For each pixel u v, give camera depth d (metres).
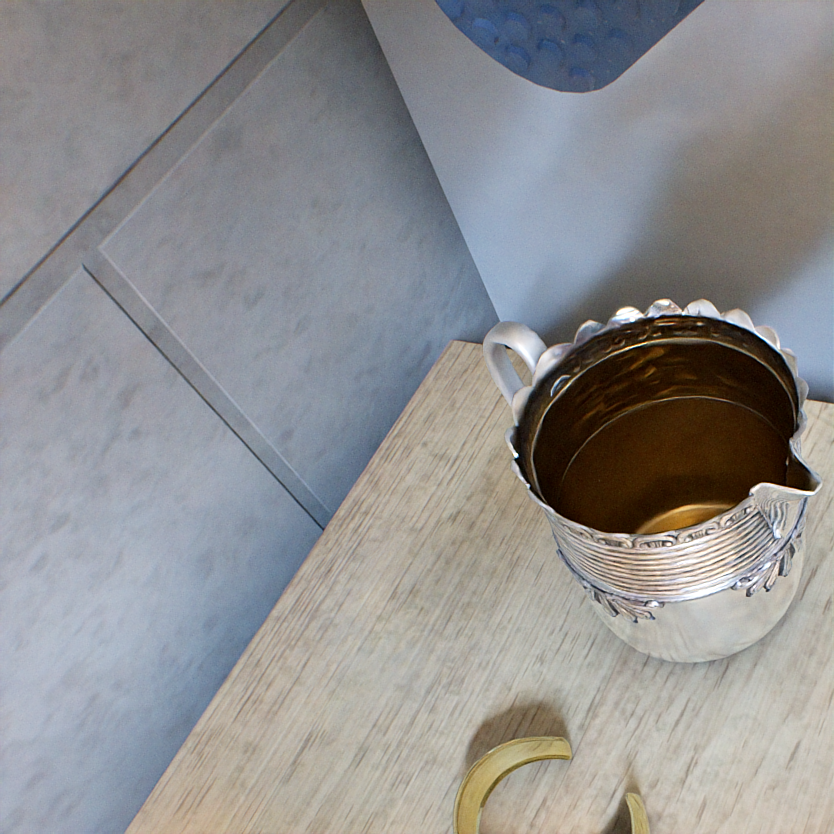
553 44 0.090
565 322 0.403
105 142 0.233
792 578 0.251
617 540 0.203
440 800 0.265
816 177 0.290
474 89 0.311
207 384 0.282
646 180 0.317
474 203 0.359
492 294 0.406
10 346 0.225
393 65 0.315
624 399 0.255
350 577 0.314
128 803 0.296
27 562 0.244
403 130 0.331
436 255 0.366
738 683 0.266
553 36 0.089
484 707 0.278
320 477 0.339
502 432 0.335
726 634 0.248
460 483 0.326
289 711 0.291
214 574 0.304
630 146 0.307
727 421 0.265
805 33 0.252
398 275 0.349
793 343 0.361
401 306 0.355
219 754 0.288
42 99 0.217
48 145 0.221
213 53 0.254
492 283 0.399
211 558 0.301
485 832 0.258
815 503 0.293
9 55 0.208
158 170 0.248
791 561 0.239
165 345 0.265
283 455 0.319
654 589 0.223
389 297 0.347
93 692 0.273
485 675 0.284
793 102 0.271
